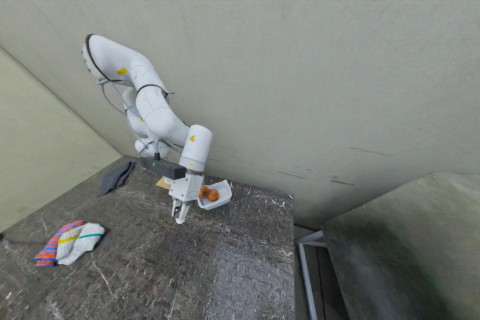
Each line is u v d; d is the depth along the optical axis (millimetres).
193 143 278
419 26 210
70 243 425
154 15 333
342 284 477
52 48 552
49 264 403
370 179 504
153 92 236
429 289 247
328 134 427
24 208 868
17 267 421
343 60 279
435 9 193
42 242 486
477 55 210
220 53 354
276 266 392
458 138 305
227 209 562
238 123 529
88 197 662
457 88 246
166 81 487
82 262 426
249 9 268
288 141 510
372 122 351
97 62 242
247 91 413
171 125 240
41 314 330
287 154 566
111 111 800
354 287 423
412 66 247
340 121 381
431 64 236
